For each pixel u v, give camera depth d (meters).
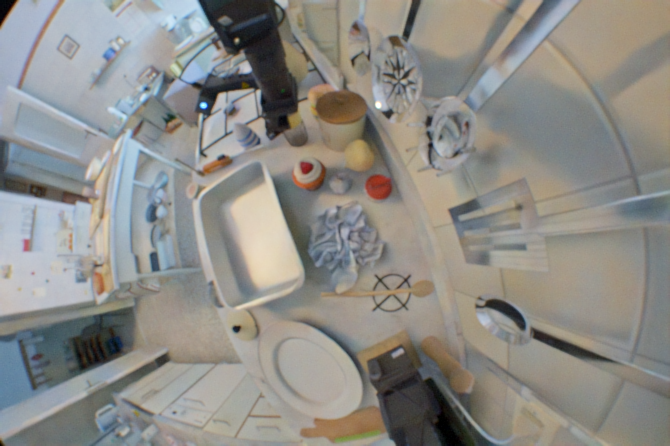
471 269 0.207
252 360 0.298
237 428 0.331
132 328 1.023
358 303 0.317
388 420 0.120
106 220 0.348
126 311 1.049
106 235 0.339
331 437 0.255
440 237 0.275
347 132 0.274
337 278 0.313
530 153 0.073
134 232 1.185
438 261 0.277
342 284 0.310
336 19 0.148
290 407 0.282
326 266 0.320
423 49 0.107
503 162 0.104
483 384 0.190
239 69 0.412
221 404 0.476
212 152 0.379
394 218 0.335
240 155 0.350
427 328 0.311
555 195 0.063
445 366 0.205
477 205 0.103
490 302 0.117
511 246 0.124
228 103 0.402
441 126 0.111
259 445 0.255
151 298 1.103
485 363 0.188
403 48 0.082
